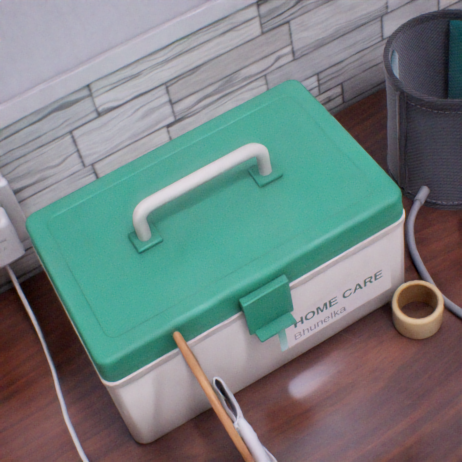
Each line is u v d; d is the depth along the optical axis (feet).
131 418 2.321
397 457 2.314
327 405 2.438
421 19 2.672
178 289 2.221
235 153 2.294
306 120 2.505
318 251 2.255
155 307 2.198
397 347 2.512
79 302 2.239
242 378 2.456
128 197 2.433
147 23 2.502
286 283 2.224
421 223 2.761
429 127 2.542
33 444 2.503
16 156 2.560
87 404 2.556
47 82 2.453
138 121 2.707
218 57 2.703
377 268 2.439
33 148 2.572
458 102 2.435
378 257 2.408
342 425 2.395
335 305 2.452
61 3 2.323
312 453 2.359
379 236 2.340
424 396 2.407
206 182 2.422
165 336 2.163
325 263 2.300
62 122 2.566
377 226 2.317
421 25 2.691
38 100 2.463
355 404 2.426
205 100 2.788
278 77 2.882
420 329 2.473
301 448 2.373
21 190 2.649
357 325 2.577
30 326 2.755
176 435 2.453
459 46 2.735
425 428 2.350
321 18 2.809
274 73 2.861
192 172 2.452
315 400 2.453
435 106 2.461
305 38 2.831
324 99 3.057
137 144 2.764
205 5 2.550
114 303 2.225
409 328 2.482
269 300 2.234
